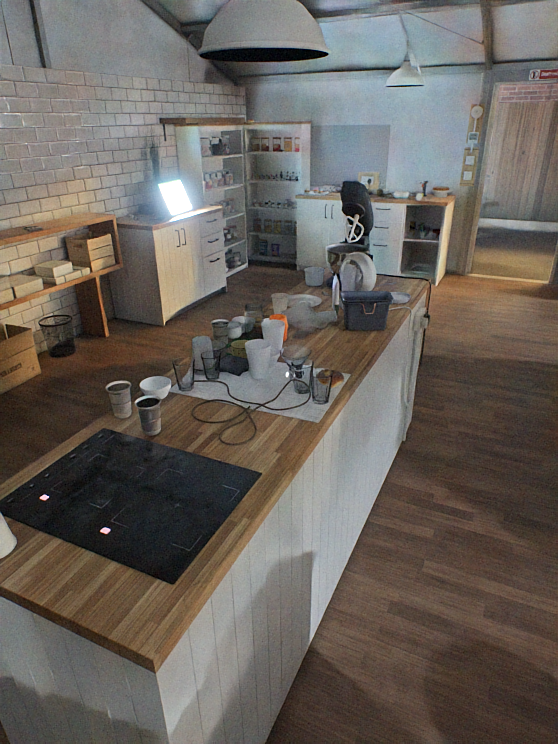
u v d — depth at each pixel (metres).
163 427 1.494
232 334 2.062
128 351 4.283
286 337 2.060
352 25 4.905
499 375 3.793
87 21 4.317
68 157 4.180
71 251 4.288
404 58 4.957
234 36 1.365
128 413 1.542
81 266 4.310
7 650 1.150
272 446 1.399
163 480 1.267
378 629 1.922
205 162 5.882
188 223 4.842
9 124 3.672
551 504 2.527
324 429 1.503
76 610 0.938
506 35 4.740
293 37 1.369
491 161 8.373
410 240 5.752
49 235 4.149
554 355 4.096
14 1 3.718
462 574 2.148
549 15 4.346
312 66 5.886
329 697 1.699
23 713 1.281
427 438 3.061
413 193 5.868
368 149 6.138
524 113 7.917
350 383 1.726
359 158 6.238
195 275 5.102
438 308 5.141
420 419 3.255
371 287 2.346
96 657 0.966
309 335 2.115
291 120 6.386
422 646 1.858
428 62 5.443
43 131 3.930
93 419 3.310
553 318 4.843
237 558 1.121
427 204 5.473
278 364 1.864
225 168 6.218
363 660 1.813
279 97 6.339
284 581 1.457
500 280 5.989
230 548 1.068
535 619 1.952
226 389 1.696
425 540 2.323
